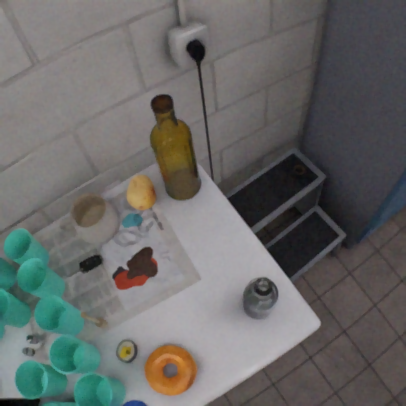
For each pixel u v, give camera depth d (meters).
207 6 0.723
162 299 0.714
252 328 0.668
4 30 0.518
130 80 0.778
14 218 0.886
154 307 0.707
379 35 0.809
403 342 1.356
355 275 1.541
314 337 1.424
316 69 1.147
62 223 0.760
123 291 0.729
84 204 0.796
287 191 1.281
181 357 0.618
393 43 0.782
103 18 0.616
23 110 0.669
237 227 0.781
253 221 1.234
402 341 1.359
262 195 1.283
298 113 1.312
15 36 0.539
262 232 1.697
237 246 0.758
